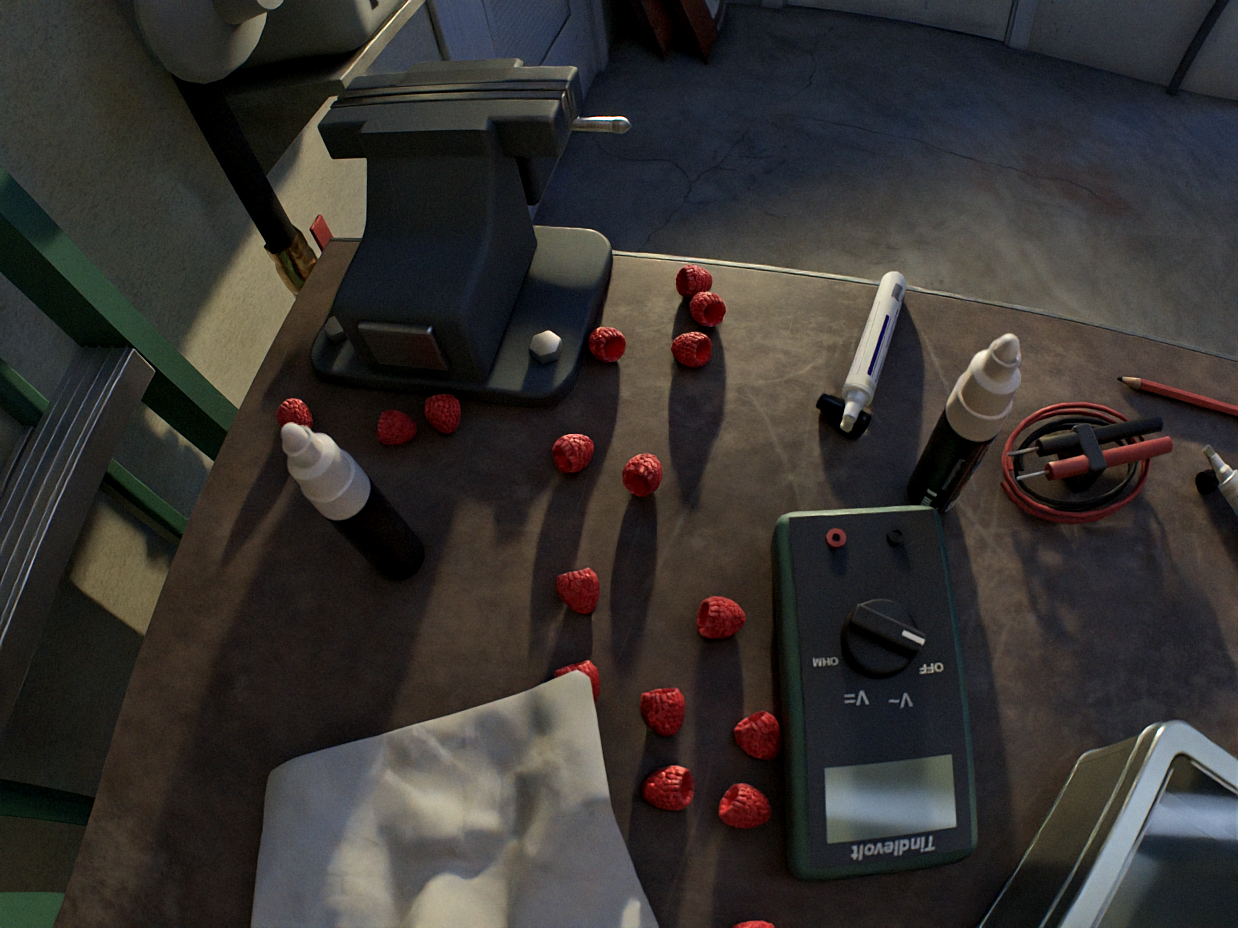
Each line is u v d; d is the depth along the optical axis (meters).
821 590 0.312
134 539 0.677
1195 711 0.287
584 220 1.730
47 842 0.543
